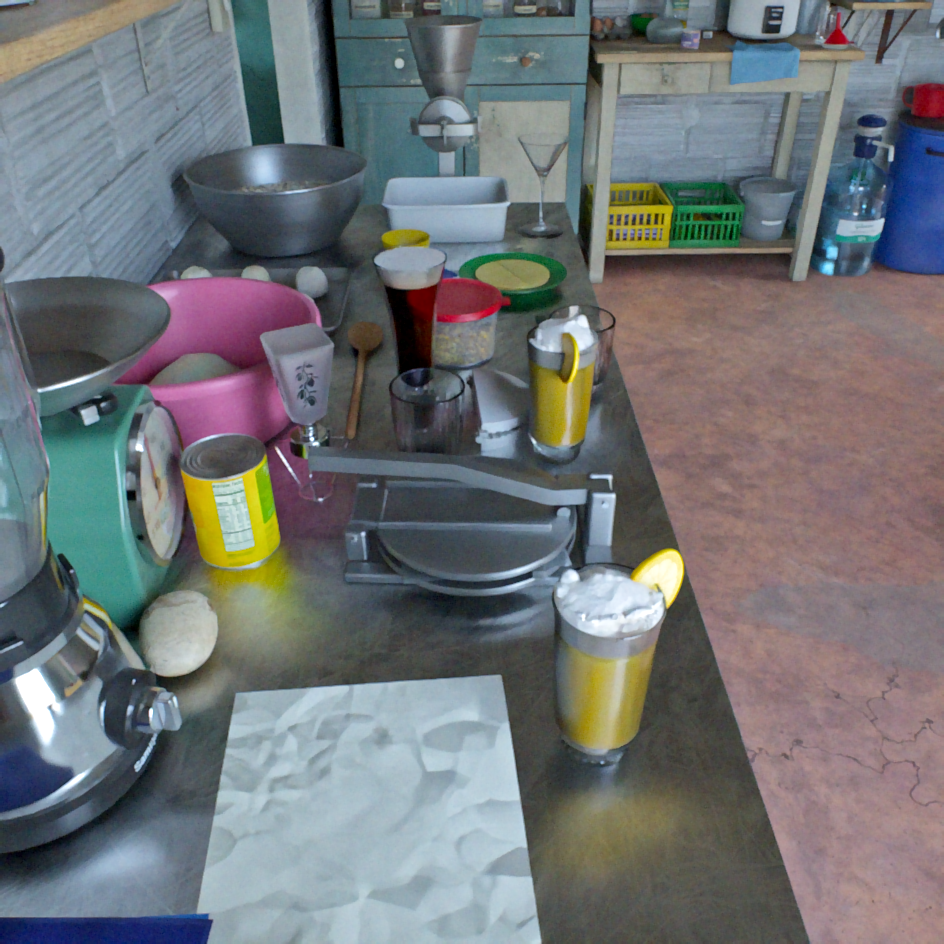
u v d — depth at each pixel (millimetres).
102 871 573
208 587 801
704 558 2149
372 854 581
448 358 1142
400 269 961
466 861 576
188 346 1129
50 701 548
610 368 1147
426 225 1519
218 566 823
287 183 1626
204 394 883
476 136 3295
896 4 3233
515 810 607
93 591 733
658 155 3792
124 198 1305
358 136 3293
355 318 1284
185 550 845
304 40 2940
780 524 2259
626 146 3763
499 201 1644
